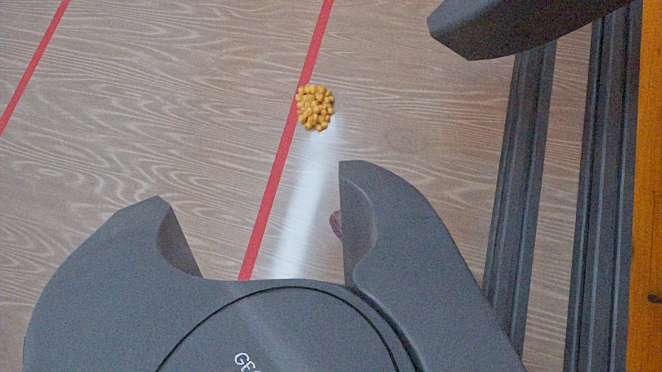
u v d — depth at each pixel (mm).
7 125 386
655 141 1133
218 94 364
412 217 70
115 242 73
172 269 60
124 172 352
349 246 112
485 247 292
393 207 74
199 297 53
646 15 1253
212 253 319
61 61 401
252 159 339
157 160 351
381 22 363
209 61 376
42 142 374
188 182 341
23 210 355
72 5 423
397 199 78
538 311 275
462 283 51
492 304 254
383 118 334
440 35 180
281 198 325
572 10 160
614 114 279
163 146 355
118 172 353
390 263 57
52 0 429
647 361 977
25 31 420
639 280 1032
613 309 244
